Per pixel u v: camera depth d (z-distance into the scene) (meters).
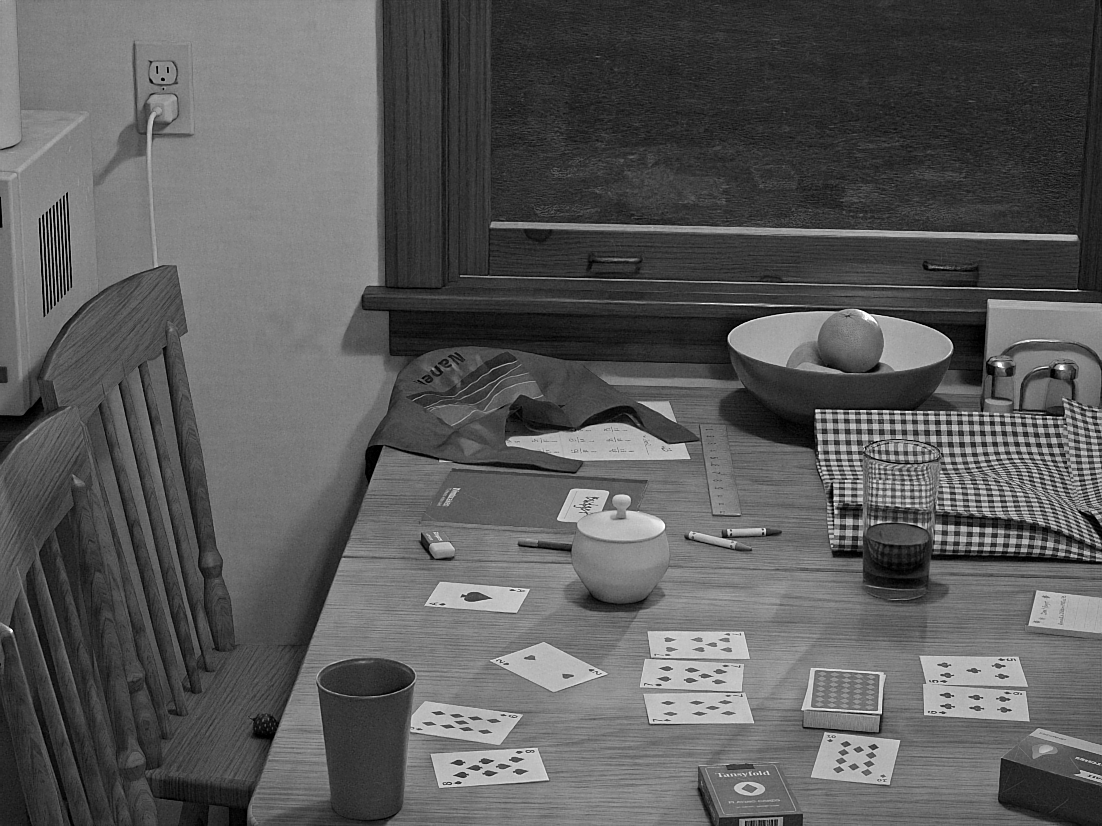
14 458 2.291
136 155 3.080
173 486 2.957
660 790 2.031
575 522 2.610
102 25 3.034
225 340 3.145
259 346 3.145
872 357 2.888
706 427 2.924
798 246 3.119
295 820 1.975
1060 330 2.960
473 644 2.313
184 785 2.741
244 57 3.036
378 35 3.019
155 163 3.082
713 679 2.242
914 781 2.052
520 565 2.504
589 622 2.366
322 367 3.149
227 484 3.203
